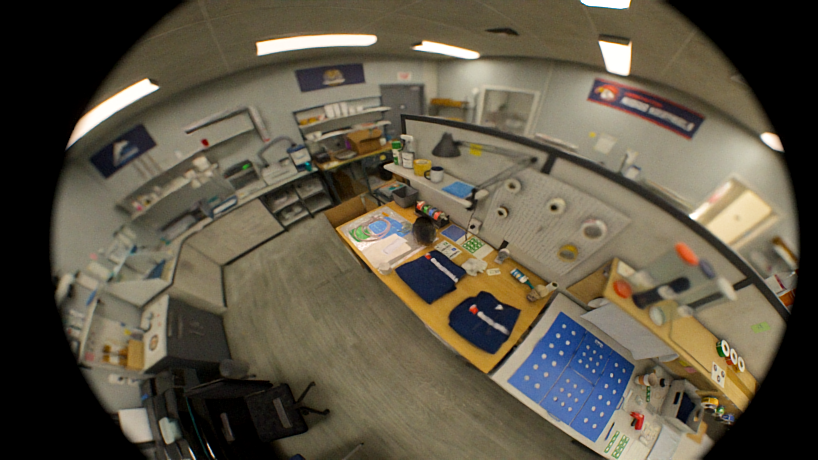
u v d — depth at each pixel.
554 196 0.701
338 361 1.420
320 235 2.572
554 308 0.934
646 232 0.470
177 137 1.027
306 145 2.316
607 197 0.540
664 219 0.392
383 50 1.682
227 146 1.594
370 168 3.596
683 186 1.177
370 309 1.813
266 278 2.032
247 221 1.993
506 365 0.740
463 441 0.916
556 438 0.811
